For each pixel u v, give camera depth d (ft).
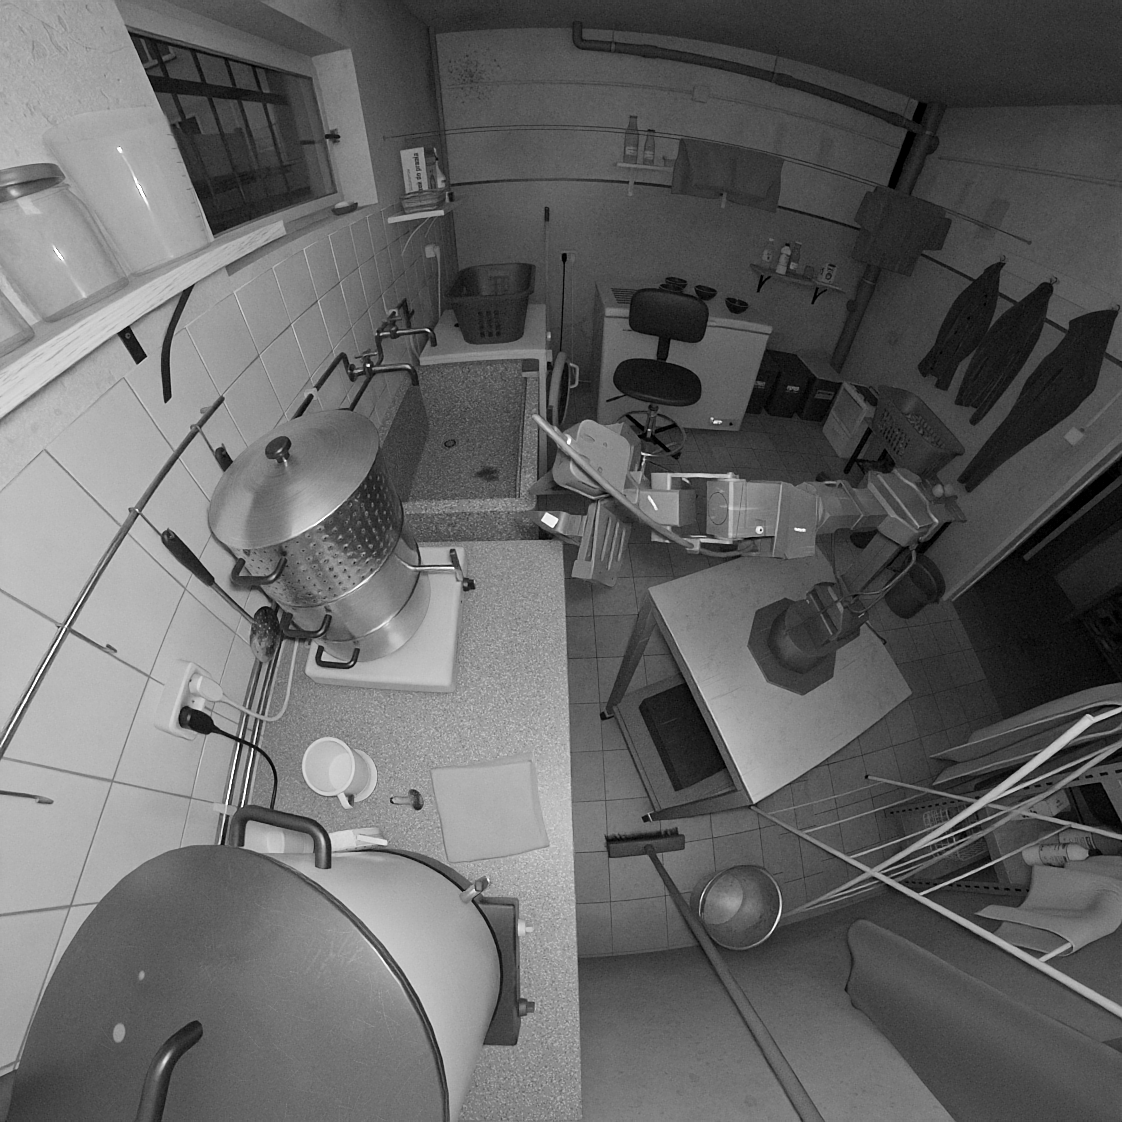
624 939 3.512
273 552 1.380
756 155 3.883
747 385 7.732
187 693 1.472
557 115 5.043
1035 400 3.761
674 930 3.546
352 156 2.984
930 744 4.606
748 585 2.810
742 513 1.029
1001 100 2.912
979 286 4.250
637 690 4.793
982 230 4.065
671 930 3.549
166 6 0.974
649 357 7.340
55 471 0.914
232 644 2.009
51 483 0.901
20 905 0.609
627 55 4.175
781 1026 1.561
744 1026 1.653
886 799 4.226
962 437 5.498
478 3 2.981
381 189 3.464
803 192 5.822
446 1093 0.479
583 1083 1.306
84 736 0.967
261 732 2.167
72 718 0.933
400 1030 0.536
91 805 0.930
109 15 0.640
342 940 0.646
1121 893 1.006
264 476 1.469
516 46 4.057
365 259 3.445
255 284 1.937
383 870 1.217
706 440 8.671
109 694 1.113
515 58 4.213
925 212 3.995
